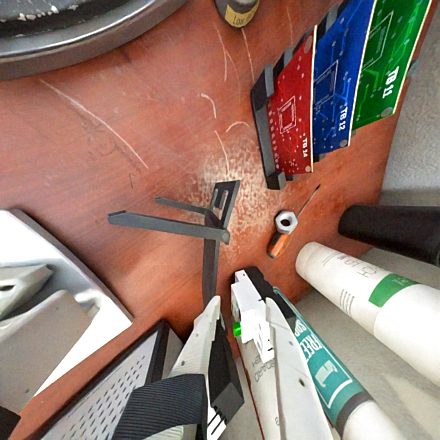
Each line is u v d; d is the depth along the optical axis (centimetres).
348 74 12.6
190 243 17.8
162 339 16.7
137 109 12.5
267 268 24.3
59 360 10.5
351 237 26.2
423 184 24.8
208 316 7.1
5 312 12.0
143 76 12.2
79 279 14.0
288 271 26.6
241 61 14.2
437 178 23.8
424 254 20.0
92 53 11.0
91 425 14.5
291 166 15.6
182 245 17.4
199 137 14.6
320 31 13.8
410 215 20.8
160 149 13.8
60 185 12.5
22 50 9.9
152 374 13.9
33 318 9.7
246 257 21.9
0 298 11.5
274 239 21.3
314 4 15.4
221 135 15.3
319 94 14.6
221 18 13.0
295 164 15.0
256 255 22.5
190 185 15.7
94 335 16.1
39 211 12.6
